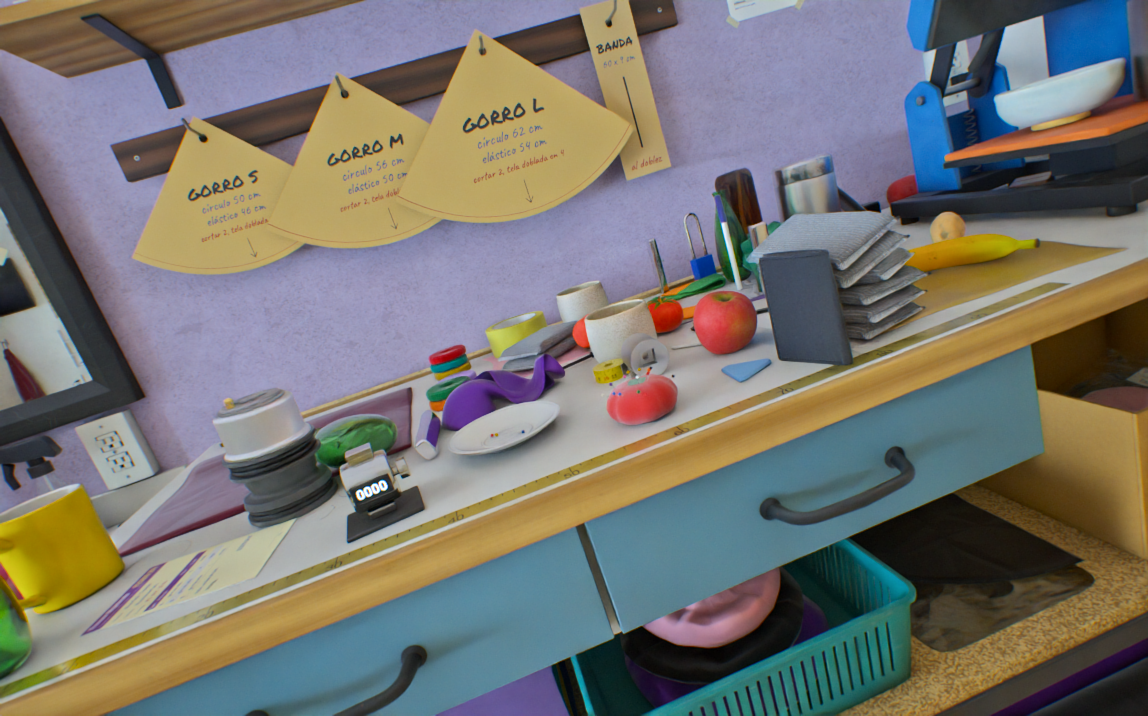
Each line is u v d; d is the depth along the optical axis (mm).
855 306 602
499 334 1031
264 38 1027
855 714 694
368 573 473
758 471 546
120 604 546
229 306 1093
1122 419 736
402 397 956
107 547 611
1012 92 830
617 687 834
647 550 537
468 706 734
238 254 1048
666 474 510
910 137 1072
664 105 1185
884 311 589
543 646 534
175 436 1115
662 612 552
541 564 519
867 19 1237
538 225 1179
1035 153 778
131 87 1001
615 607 542
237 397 1124
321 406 1103
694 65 1183
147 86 1005
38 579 567
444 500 548
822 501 566
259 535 603
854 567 787
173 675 457
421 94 1076
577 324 887
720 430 514
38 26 806
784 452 547
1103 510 804
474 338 1194
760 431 521
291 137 1063
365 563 479
